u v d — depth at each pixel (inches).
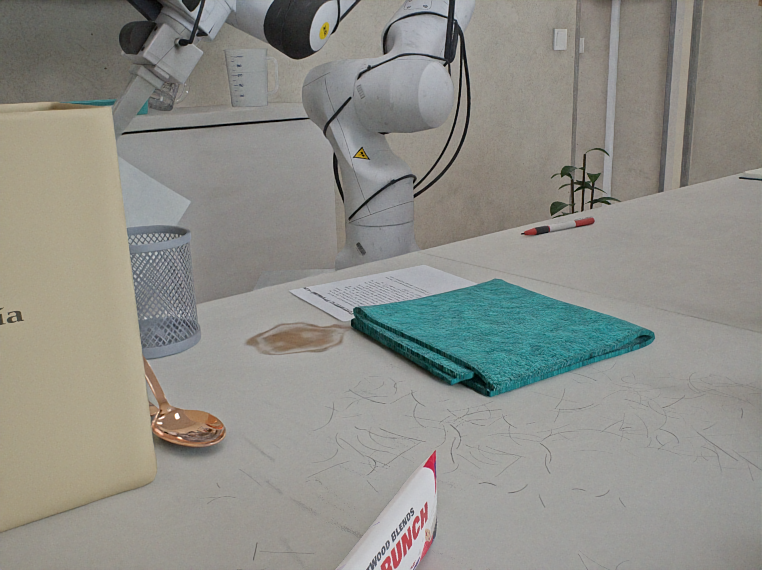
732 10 145.29
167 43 35.17
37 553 14.74
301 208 78.72
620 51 164.94
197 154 69.91
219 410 20.74
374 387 21.91
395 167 44.81
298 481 17.03
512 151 119.47
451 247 38.49
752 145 147.48
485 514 15.56
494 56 112.71
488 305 26.99
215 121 70.05
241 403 21.13
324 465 17.68
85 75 74.84
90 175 14.96
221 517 15.74
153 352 24.56
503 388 21.15
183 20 36.27
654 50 158.94
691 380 21.71
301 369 23.40
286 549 14.62
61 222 14.87
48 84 72.75
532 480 16.77
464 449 18.21
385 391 21.62
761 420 19.20
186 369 23.69
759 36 142.49
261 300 30.58
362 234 45.39
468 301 27.52
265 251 76.80
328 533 15.08
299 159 77.42
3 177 14.11
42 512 15.80
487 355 22.25
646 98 162.48
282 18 38.00
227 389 22.09
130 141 65.56
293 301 30.32
